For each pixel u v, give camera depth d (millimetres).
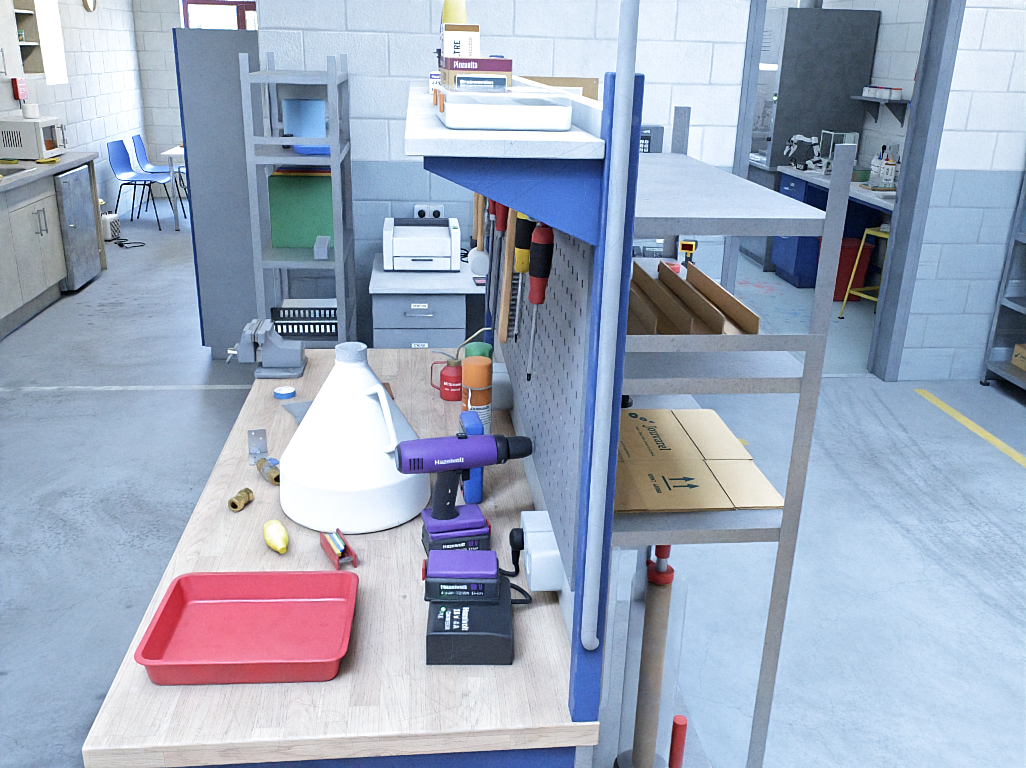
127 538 3411
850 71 7353
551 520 1463
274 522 1695
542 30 4450
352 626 1462
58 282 6491
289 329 4220
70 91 8144
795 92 7366
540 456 1591
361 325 4866
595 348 1079
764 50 7629
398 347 4178
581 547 1176
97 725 1237
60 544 3358
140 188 10192
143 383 4938
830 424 4655
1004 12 4645
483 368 1952
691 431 2120
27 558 3263
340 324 4067
